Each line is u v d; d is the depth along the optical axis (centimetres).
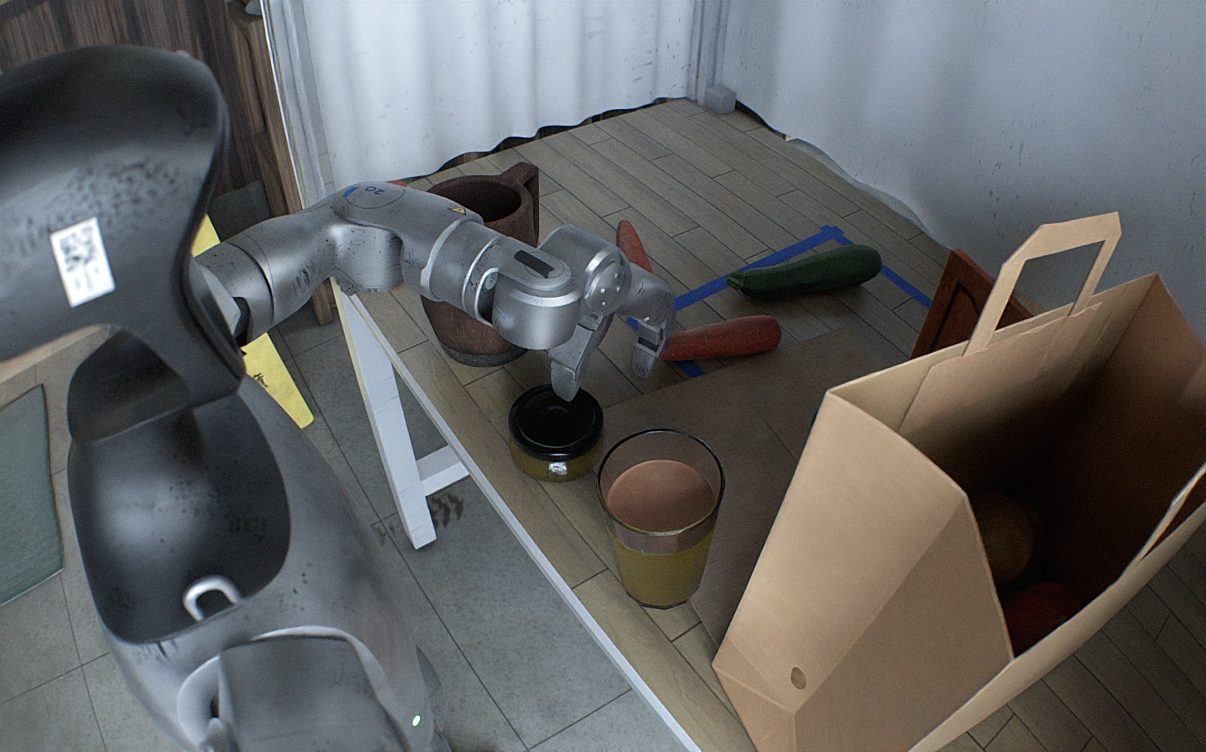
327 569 29.4
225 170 191.2
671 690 56.7
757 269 86.0
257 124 184.2
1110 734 50.1
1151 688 52.5
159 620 25.2
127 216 17.1
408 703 35.8
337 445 174.2
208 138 18.4
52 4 126.9
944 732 34.9
